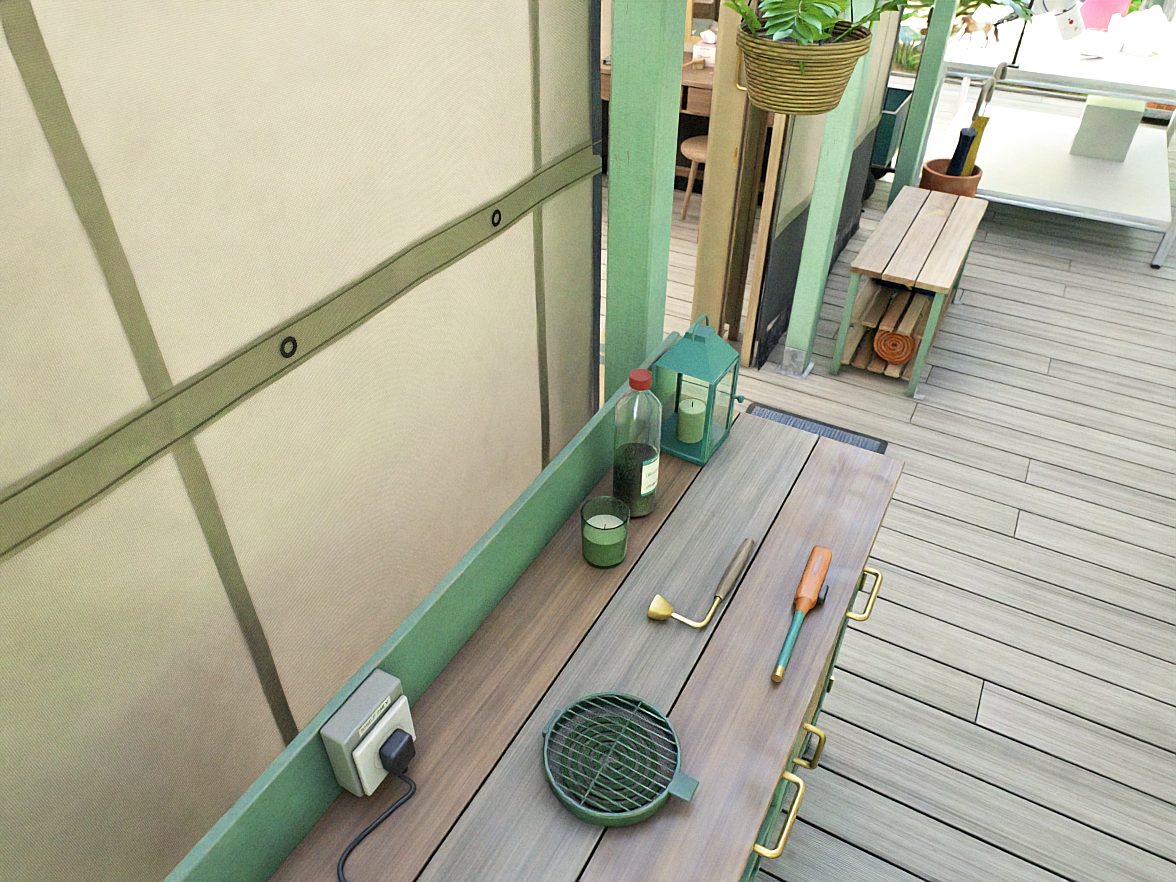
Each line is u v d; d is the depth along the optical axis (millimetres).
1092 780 1871
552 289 1573
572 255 1593
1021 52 3977
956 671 2105
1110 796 1841
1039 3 3736
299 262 983
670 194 1444
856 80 2507
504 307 1431
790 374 3173
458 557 1562
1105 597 2300
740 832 908
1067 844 1756
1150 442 2854
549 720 987
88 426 804
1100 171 4277
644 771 957
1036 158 4425
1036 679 2086
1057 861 1728
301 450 1088
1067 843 1757
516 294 1460
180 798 1087
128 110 747
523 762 974
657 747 981
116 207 764
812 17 922
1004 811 1814
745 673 1073
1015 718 1998
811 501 1335
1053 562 2406
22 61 659
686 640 1115
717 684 1060
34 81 671
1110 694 2051
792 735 1002
